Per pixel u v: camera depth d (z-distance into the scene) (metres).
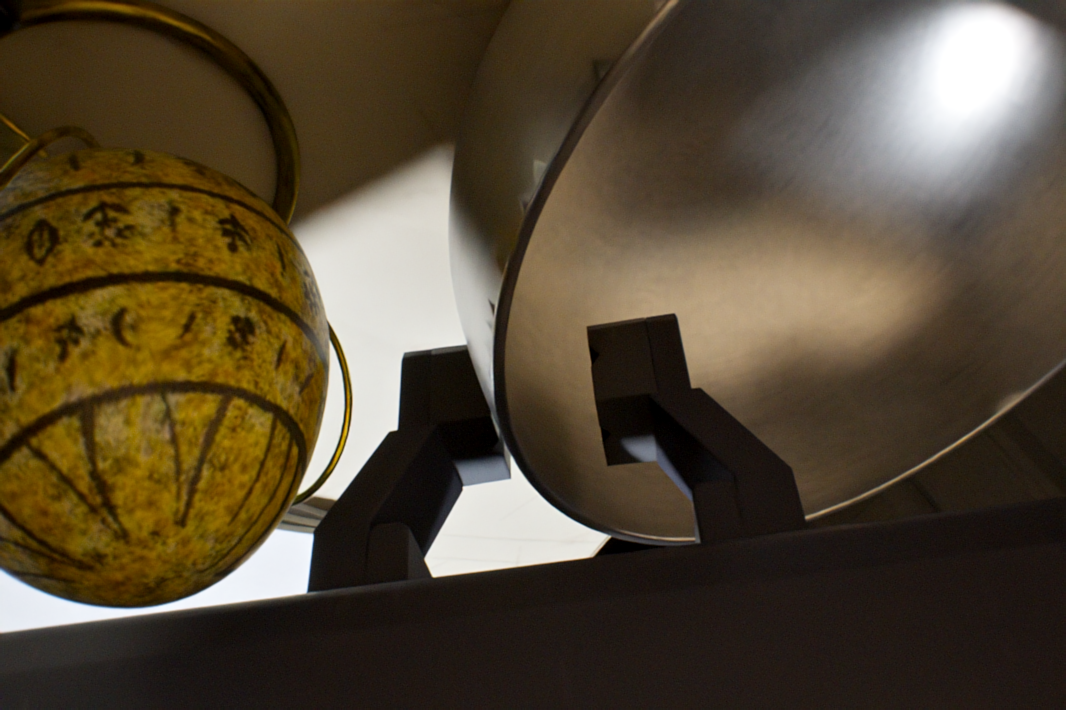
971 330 0.186
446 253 0.188
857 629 0.110
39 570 0.101
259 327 0.109
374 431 0.213
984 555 0.113
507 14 0.121
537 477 0.137
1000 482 1.249
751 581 0.115
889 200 0.191
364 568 0.134
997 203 0.184
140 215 0.108
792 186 0.190
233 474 0.103
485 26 0.160
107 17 0.134
